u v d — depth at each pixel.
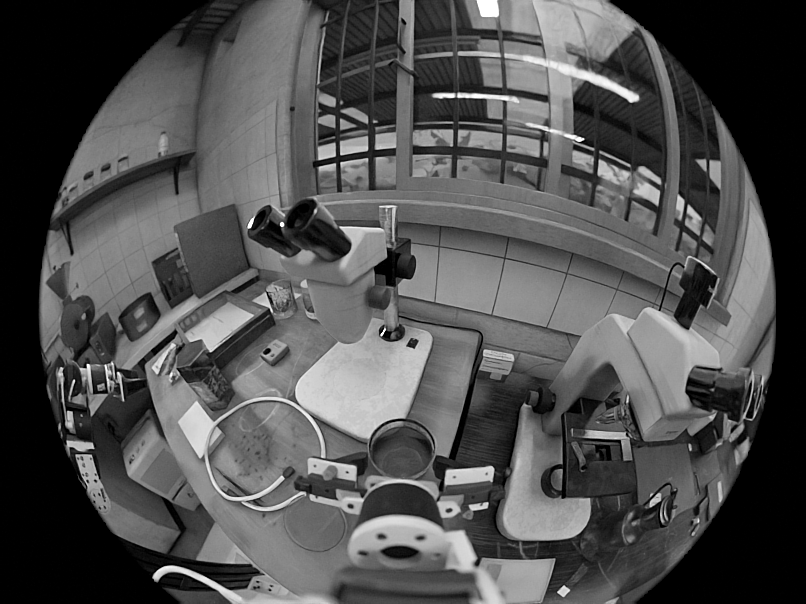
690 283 0.069
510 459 0.334
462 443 0.377
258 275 0.832
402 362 0.401
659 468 0.151
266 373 0.393
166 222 0.595
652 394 0.097
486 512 0.248
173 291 0.630
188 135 0.467
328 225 0.149
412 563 0.061
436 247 0.471
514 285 0.444
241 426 0.277
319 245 0.153
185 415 0.241
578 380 0.262
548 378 0.536
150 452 0.270
